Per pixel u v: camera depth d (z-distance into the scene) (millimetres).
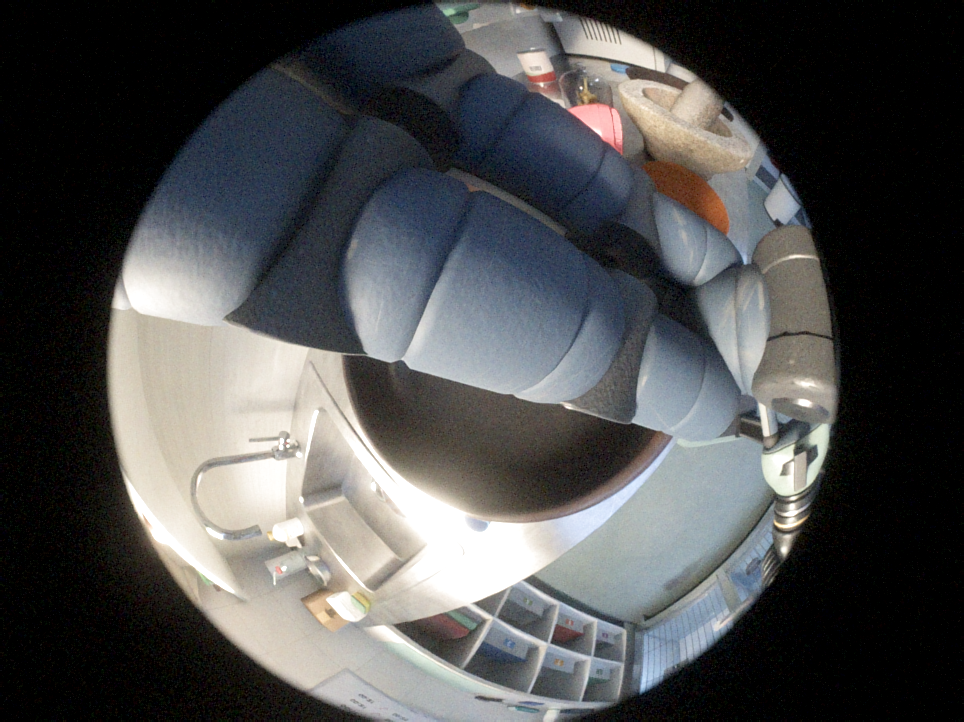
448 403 123
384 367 122
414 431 112
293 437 495
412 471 87
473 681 256
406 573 316
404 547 536
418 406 122
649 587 673
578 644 554
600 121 95
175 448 163
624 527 860
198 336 195
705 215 126
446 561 276
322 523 509
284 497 596
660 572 672
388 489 326
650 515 803
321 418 450
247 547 448
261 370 365
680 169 113
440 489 81
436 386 126
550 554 218
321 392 414
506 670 409
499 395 116
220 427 297
